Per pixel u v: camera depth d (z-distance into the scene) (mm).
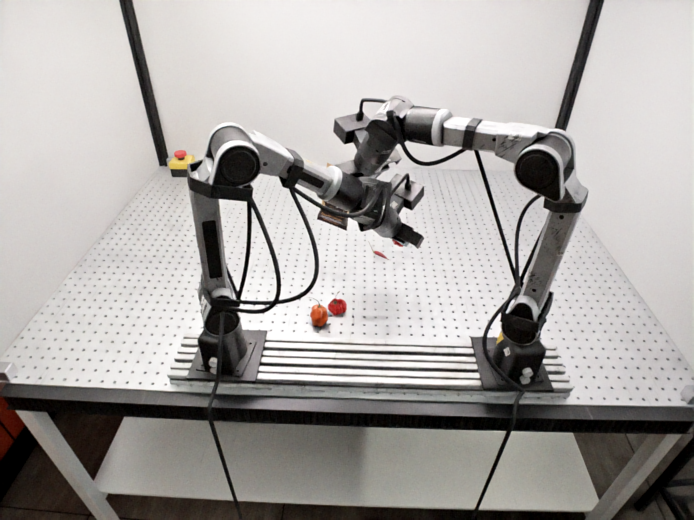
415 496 1200
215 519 1359
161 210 1365
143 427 1355
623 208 1147
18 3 906
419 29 1342
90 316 994
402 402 828
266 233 631
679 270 935
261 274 1121
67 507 1375
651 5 1039
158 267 1139
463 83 1432
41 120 994
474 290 1080
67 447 1052
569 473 1251
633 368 890
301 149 1588
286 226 1299
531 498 1195
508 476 1245
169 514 1367
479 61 1390
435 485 1224
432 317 1004
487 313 1016
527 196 1460
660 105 1006
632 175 1110
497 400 829
